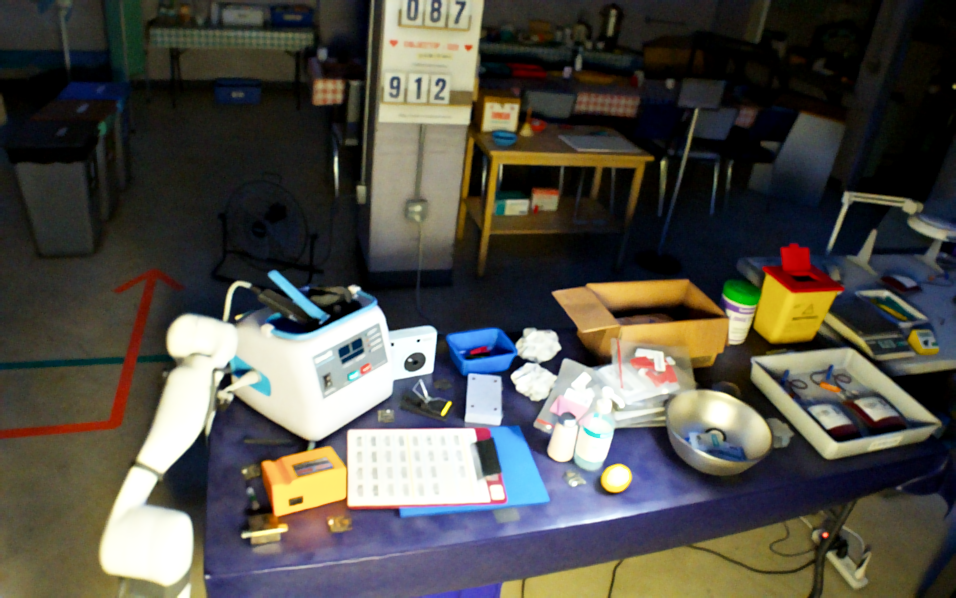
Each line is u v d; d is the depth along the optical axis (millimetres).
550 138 3692
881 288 2496
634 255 4258
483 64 5091
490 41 6519
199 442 2384
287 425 1434
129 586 827
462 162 3292
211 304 3192
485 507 1319
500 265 3911
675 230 4719
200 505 2133
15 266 3269
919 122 8704
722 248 4543
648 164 6040
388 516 1278
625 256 4228
